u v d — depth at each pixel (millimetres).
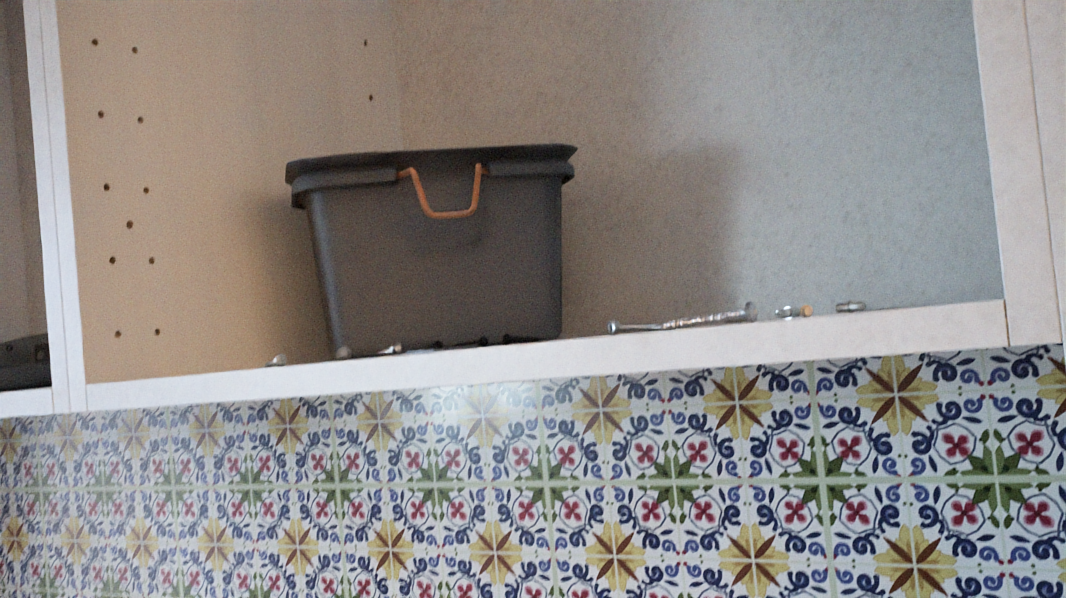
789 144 826
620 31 901
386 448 1066
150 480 1255
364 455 1081
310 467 1120
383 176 765
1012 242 417
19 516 1392
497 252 798
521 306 802
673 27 875
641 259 894
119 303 751
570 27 927
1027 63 414
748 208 844
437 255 788
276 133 891
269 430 1151
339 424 1098
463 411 1015
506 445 990
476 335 793
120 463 1283
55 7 734
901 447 802
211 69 840
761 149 837
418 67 1015
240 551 1177
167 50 807
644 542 916
